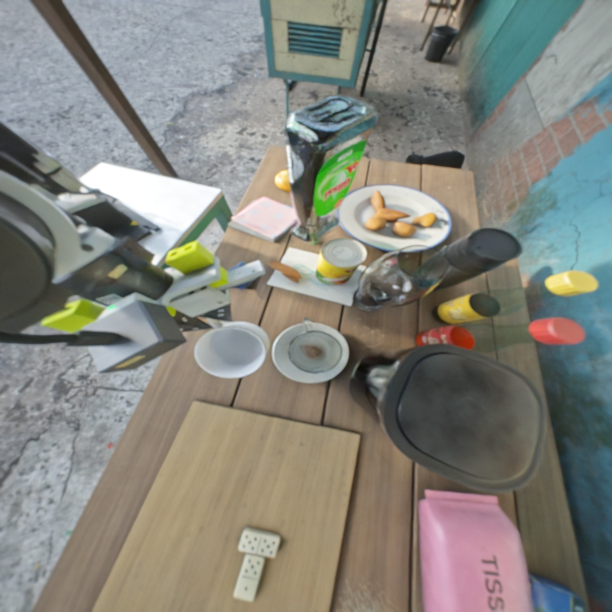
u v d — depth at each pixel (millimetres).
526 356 686
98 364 115
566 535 511
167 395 338
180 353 365
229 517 276
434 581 239
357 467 311
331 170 257
